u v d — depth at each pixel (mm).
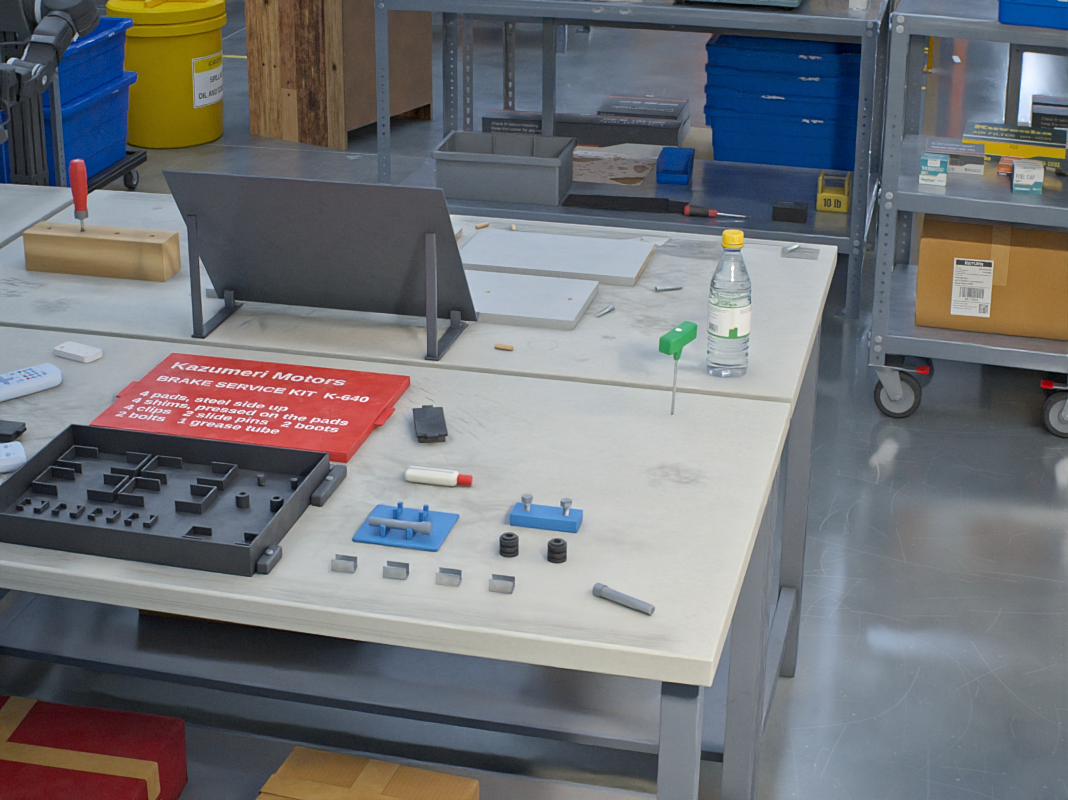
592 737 3070
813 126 6422
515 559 2220
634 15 5347
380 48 5581
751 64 6397
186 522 2301
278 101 7418
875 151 6074
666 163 6089
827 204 5672
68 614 3437
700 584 2161
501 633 2057
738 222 5567
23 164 4039
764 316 3006
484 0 5444
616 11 5356
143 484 2388
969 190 4579
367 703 3162
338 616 2103
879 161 6083
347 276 2916
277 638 3364
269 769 2971
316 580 2169
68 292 3116
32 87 3697
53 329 2966
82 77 6307
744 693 2799
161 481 2405
